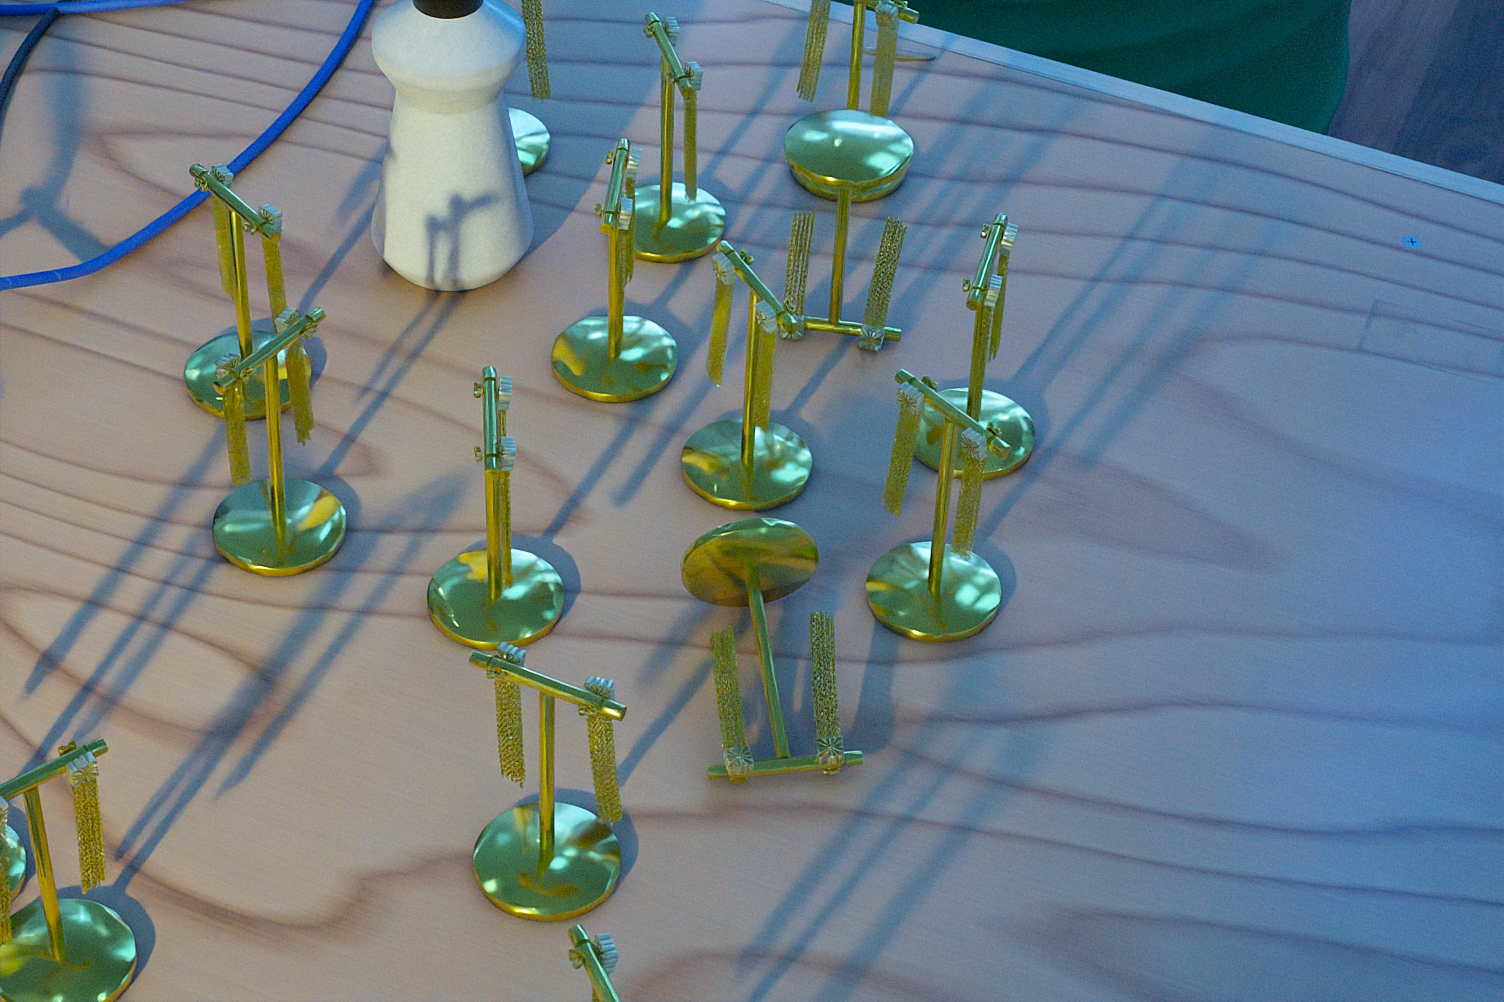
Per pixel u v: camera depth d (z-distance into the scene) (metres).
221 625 1.328
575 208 1.545
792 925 1.224
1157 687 1.325
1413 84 3.410
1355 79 3.411
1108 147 1.600
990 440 1.283
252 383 1.433
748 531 1.306
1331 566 1.383
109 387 1.435
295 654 1.318
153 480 1.392
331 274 1.501
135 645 1.318
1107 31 2.103
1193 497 1.412
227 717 1.290
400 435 1.420
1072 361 1.477
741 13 1.673
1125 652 1.340
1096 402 1.456
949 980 1.207
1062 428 1.442
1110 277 1.524
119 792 1.258
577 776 1.276
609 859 1.238
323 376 1.447
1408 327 1.506
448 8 1.409
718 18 1.669
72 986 1.179
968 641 1.341
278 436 1.334
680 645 1.332
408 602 1.343
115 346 1.456
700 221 1.533
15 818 1.245
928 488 1.409
